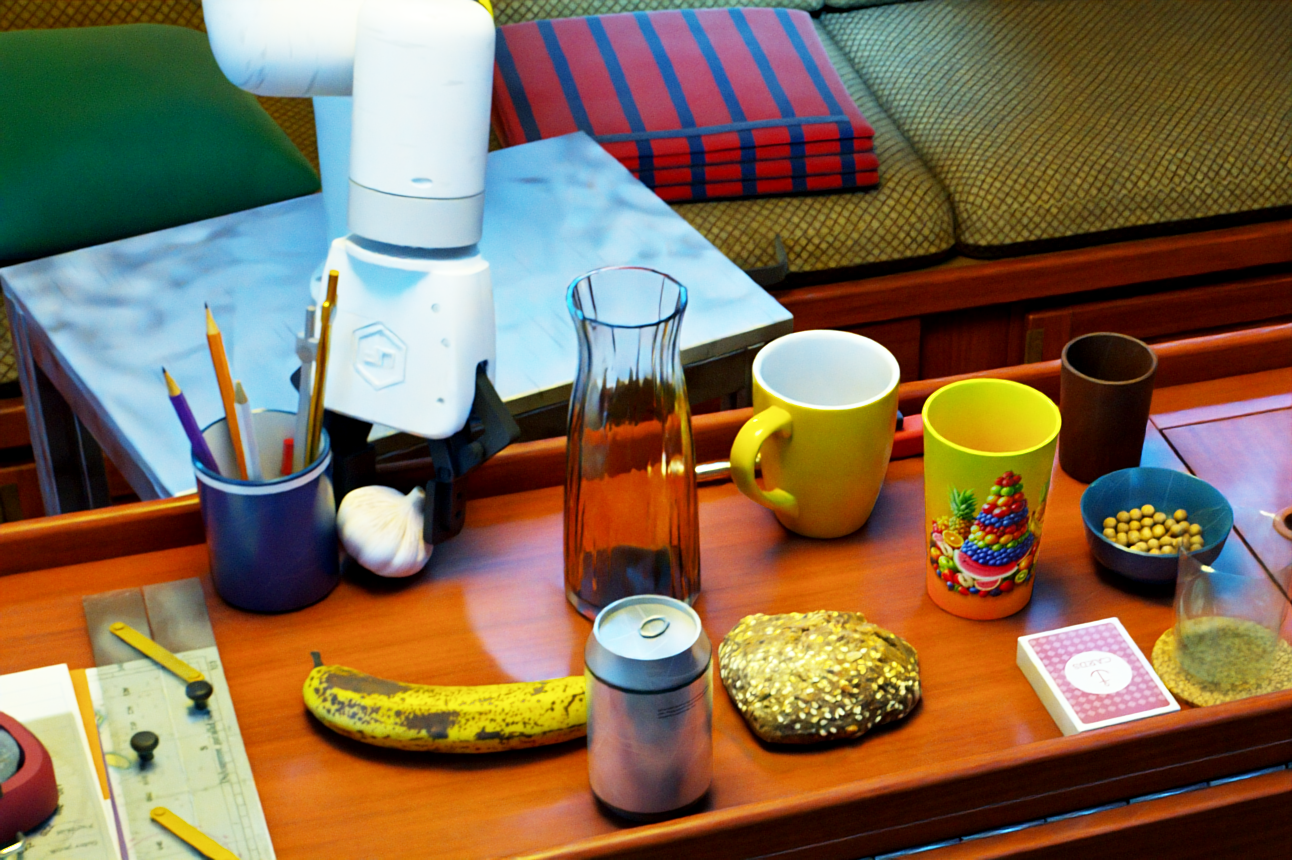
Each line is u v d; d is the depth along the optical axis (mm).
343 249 1521
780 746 1504
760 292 1996
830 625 1521
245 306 1914
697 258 2026
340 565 1596
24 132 2358
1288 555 1696
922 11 3003
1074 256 2759
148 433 1782
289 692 1502
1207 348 1833
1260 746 1545
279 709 1489
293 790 1439
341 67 1508
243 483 1492
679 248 2035
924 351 2774
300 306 1921
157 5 2676
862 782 1442
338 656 1530
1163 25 3028
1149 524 1683
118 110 2393
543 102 2623
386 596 1577
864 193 2683
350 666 1524
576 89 2645
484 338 1537
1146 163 2796
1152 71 2934
